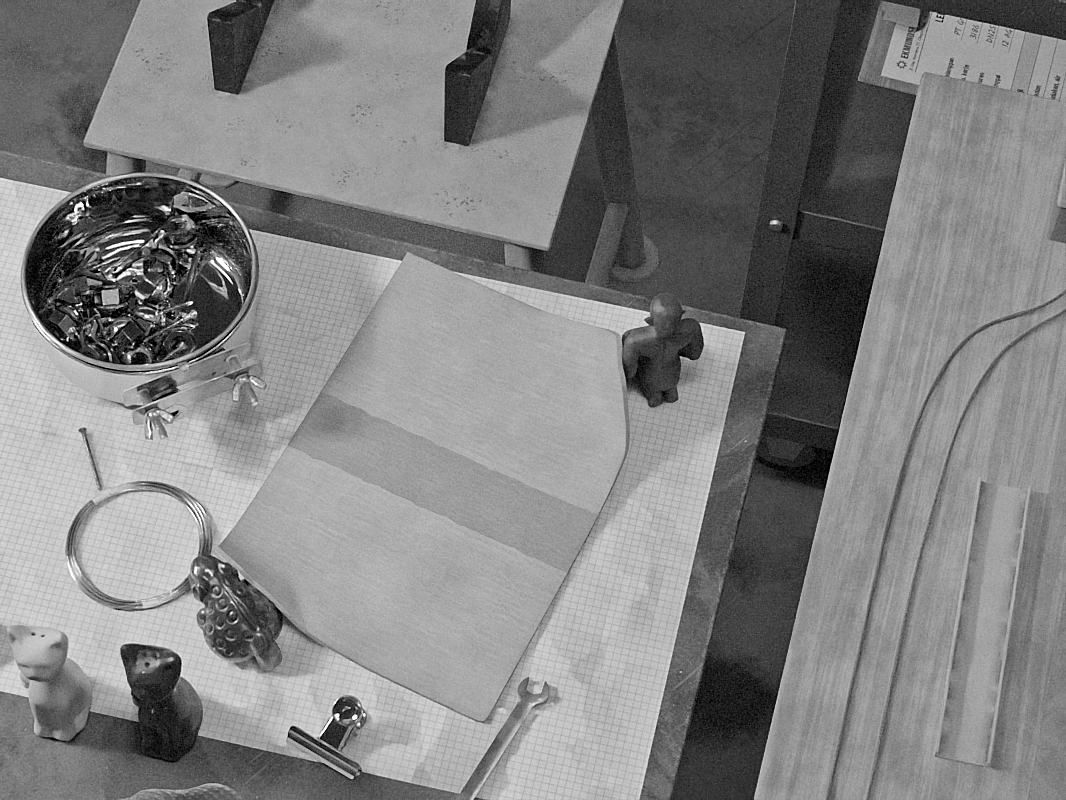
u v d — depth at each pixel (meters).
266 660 1.869
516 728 1.863
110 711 1.865
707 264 2.999
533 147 2.435
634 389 1.996
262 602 1.873
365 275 2.036
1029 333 1.957
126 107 2.444
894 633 1.842
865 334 1.953
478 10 2.429
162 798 1.807
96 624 1.896
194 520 1.936
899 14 2.564
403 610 1.903
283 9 2.500
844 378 2.782
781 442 2.813
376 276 2.036
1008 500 1.890
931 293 1.971
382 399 1.982
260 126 2.438
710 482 1.961
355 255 2.044
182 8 2.498
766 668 2.772
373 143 2.433
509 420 1.977
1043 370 1.943
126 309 1.989
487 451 1.964
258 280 1.959
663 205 3.035
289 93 2.456
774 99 3.107
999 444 1.913
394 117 2.447
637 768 1.855
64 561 1.918
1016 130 2.041
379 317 2.015
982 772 1.796
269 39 2.484
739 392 1.997
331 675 1.882
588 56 2.484
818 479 2.876
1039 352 1.950
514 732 1.861
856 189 2.483
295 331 2.012
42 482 1.947
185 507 1.941
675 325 1.907
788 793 1.786
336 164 2.421
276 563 1.909
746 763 2.722
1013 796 1.789
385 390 1.986
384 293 2.025
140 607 1.899
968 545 1.867
